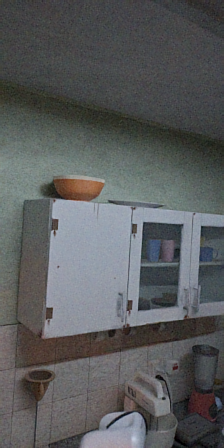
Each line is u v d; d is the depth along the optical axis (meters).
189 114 1.887
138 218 1.626
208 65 1.305
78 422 1.813
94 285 1.498
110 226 1.539
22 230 1.639
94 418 1.867
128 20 1.047
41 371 1.632
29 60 1.357
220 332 2.431
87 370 1.838
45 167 1.698
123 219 1.578
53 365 1.729
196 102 1.704
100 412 1.887
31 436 1.671
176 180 2.184
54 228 1.389
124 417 1.099
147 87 1.552
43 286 1.402
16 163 1.619
